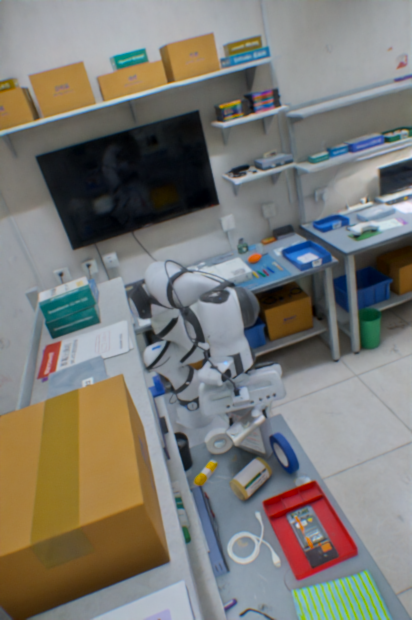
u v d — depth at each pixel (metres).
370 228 2.640
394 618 0.923
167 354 1.596
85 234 2.624
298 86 2.660
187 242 2.909
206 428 1.742
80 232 2.611
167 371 1.621
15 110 2.116
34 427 0.528
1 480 0.462
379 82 2.730
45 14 2.177
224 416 1.017
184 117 2.486
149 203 2.646
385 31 2.652
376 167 3.036
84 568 0.416
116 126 2.490
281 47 2.538
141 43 2.344
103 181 2.520
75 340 0.903
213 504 1.277
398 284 3.058
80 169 2.459
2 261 2.645
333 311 2.715
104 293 1.088
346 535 1.100
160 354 1.589
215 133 2.653
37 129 2.390
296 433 2.464
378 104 2.842
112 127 2.487
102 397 0.549
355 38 2.624
